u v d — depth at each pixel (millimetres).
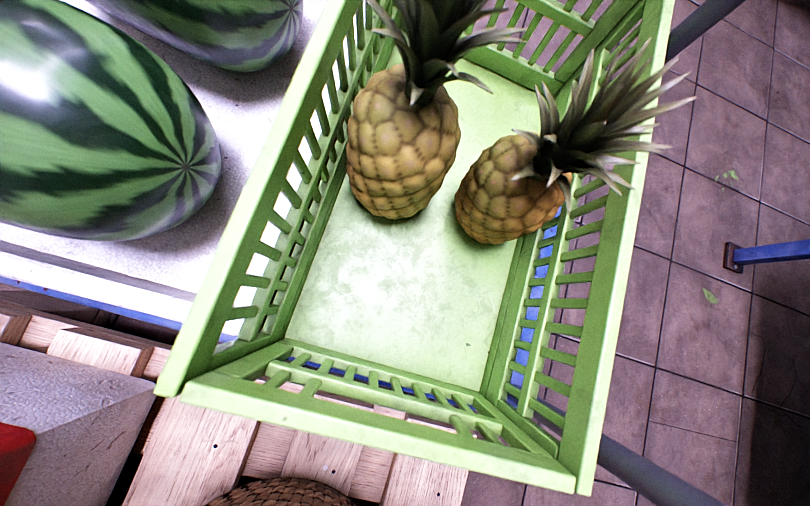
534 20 305
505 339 302
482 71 375
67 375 276
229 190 290
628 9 269
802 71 842
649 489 169
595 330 189
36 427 204
